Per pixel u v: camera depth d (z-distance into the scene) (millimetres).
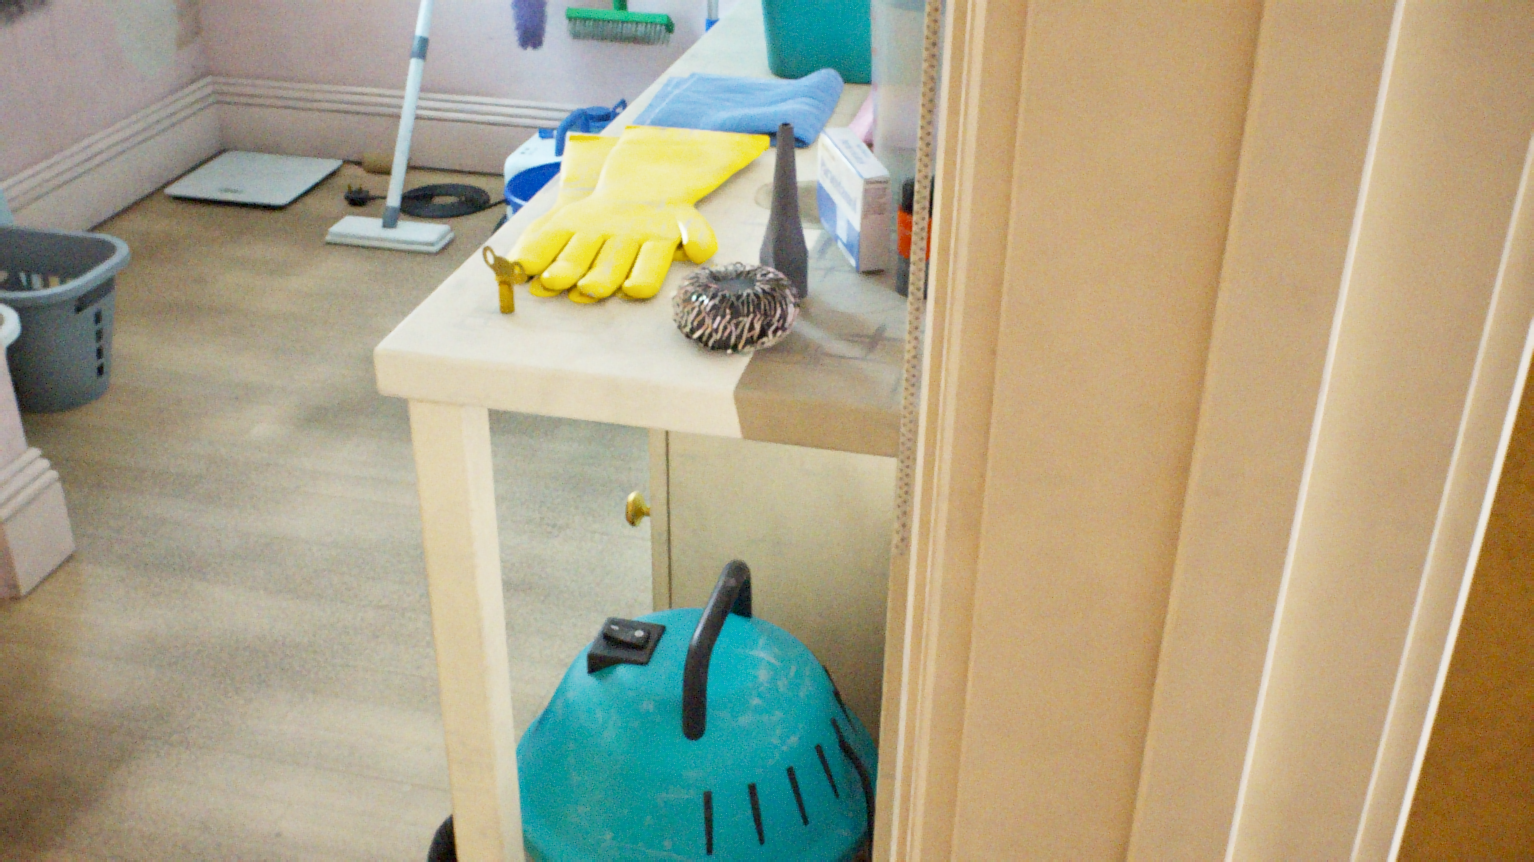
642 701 1230
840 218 1028
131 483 2464
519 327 926
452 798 1058
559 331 922
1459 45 388
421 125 3724
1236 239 411
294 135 3814
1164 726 486
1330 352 419
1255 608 460
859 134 1221
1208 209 421
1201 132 412
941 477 489
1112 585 482
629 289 952
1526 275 416
